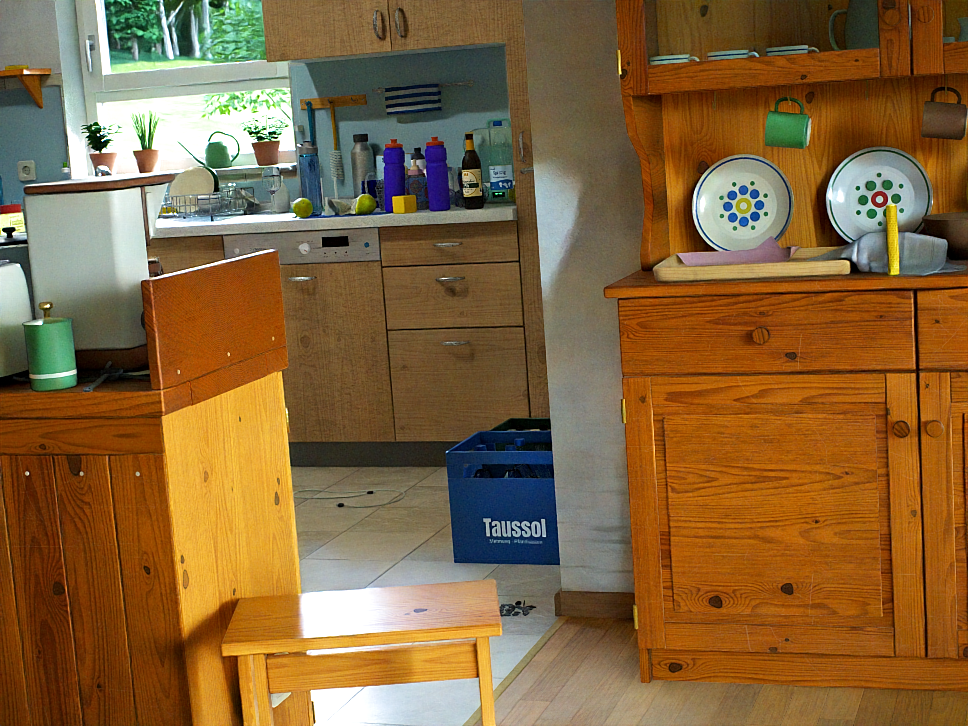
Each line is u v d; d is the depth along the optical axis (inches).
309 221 229.93
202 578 105.73
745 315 133.11
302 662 106.70
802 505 134.19
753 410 134.41
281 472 116.86
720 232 149.27
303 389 236.06
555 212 156.28
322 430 236.15
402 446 234.84
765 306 132.49
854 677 136.72
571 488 160.16
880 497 132.32
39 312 110.34
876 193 145.05
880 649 133.99
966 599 131.46
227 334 108.82
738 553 136.49
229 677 108.85
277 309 115.91
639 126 142.04
